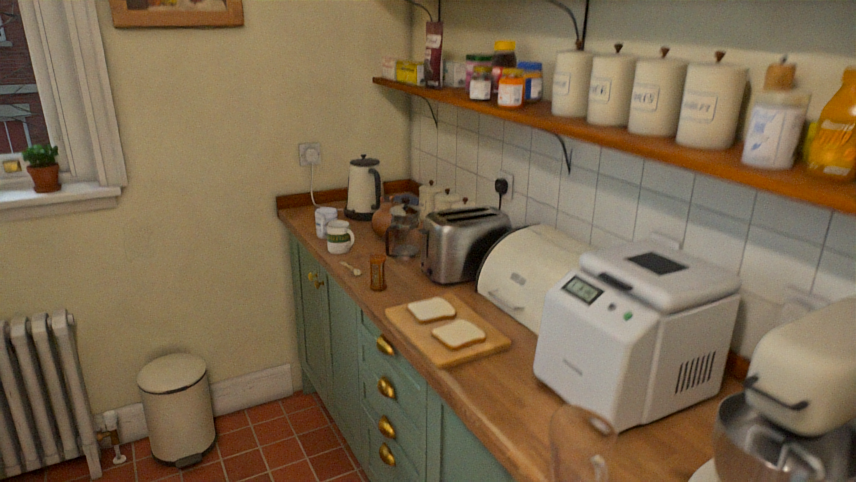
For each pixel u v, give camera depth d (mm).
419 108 2508
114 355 2330
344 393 2190
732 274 1178
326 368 2327
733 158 1108
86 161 2153
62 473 2291
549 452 1037
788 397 814
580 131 1351
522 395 1279
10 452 2093
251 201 2388
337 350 2177
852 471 894
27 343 2010
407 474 1721
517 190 1987
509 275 1617
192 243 2331
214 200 2317
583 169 1690
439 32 1924
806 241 1169
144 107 2096
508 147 1992
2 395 2078
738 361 1330
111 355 2325
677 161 1132
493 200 2126
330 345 2226
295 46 2272
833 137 949
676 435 1164
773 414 840
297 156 2418
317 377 2510
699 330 1156
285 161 2401
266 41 2217
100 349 2297
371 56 2428
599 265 1230
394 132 2590
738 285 1171
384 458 1806
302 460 2363
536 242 1650
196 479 2265
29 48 1993
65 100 2062
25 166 2090
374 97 2493
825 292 1153
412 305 1589
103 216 2148
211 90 2182
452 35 2197
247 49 2194
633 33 1464
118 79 2030
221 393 2587
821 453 951
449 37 2217
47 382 2079
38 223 2058
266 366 2668
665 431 1174
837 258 1123
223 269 2426
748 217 1268
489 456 1261
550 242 1640
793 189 947
